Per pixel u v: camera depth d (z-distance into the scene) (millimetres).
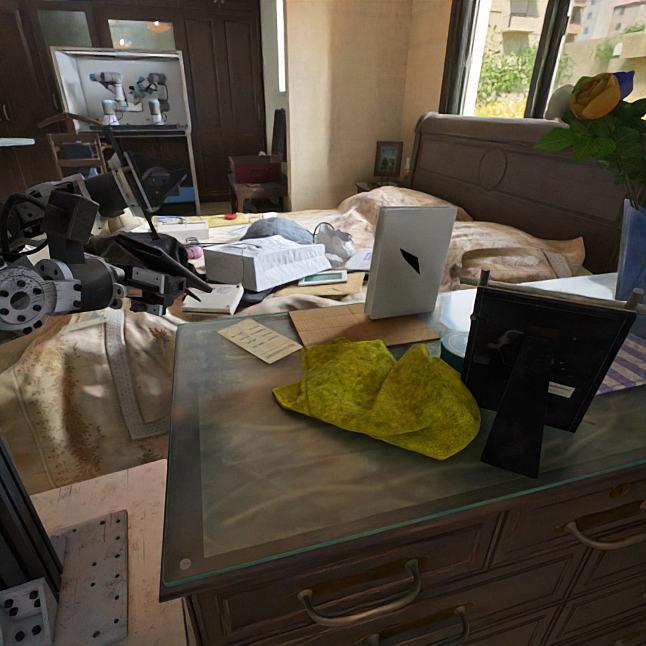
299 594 447
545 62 2039
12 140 3073
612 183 1567
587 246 1677
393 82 3270
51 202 397
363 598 490
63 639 578
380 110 3341
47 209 370
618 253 1543
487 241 1659
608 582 673
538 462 455
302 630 482
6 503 516
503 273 1485
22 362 1160
